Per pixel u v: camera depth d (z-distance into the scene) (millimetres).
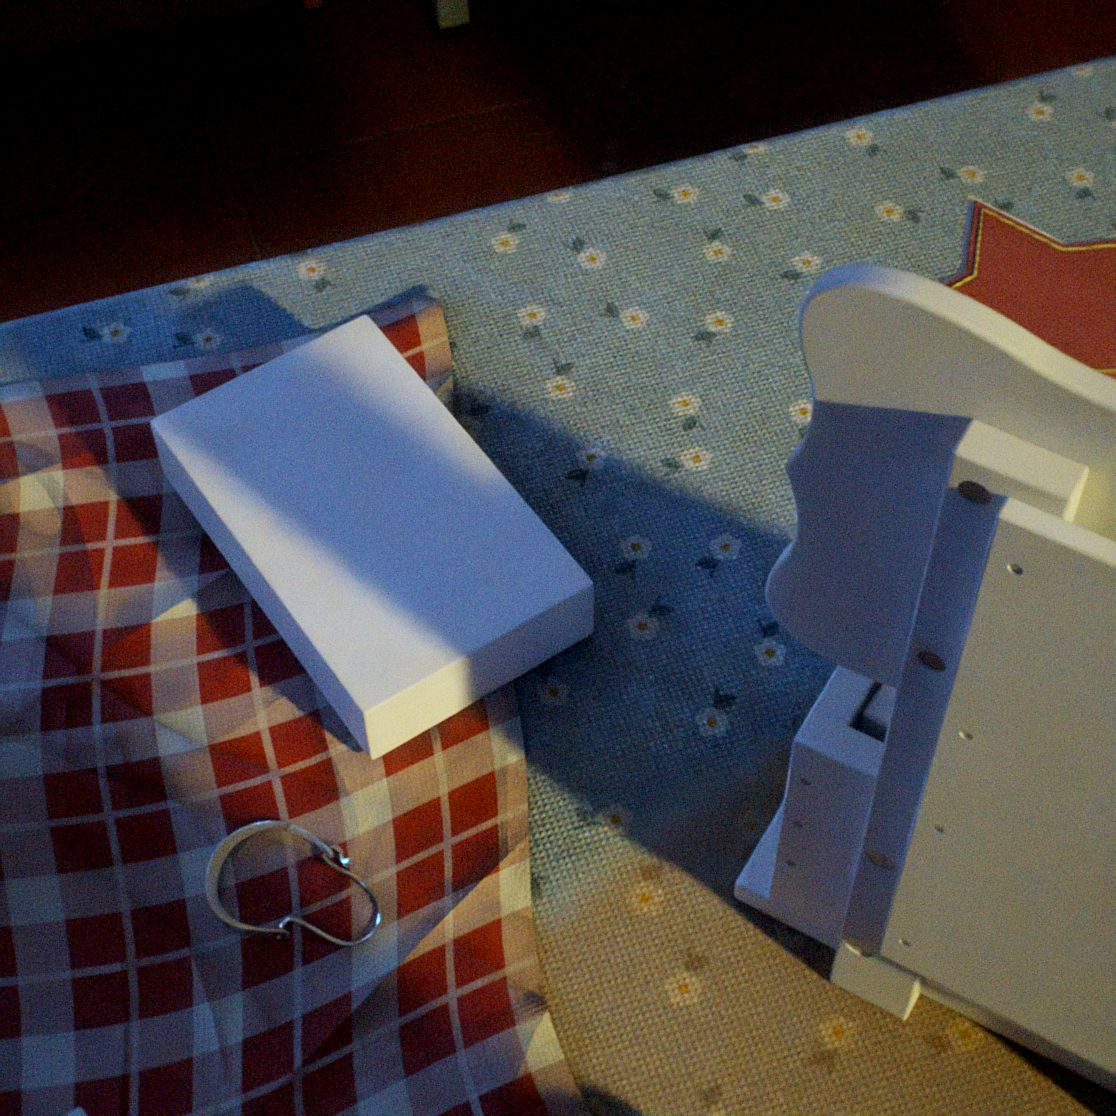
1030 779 322
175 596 485
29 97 1855
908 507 306
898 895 373
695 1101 412
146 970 429
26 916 437
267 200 1773
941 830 349
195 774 457
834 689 380
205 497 473
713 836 447
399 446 481
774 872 418
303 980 427
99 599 485
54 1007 425
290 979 428
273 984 427
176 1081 415
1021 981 372
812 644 347
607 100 1842
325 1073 415
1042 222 555
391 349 499
